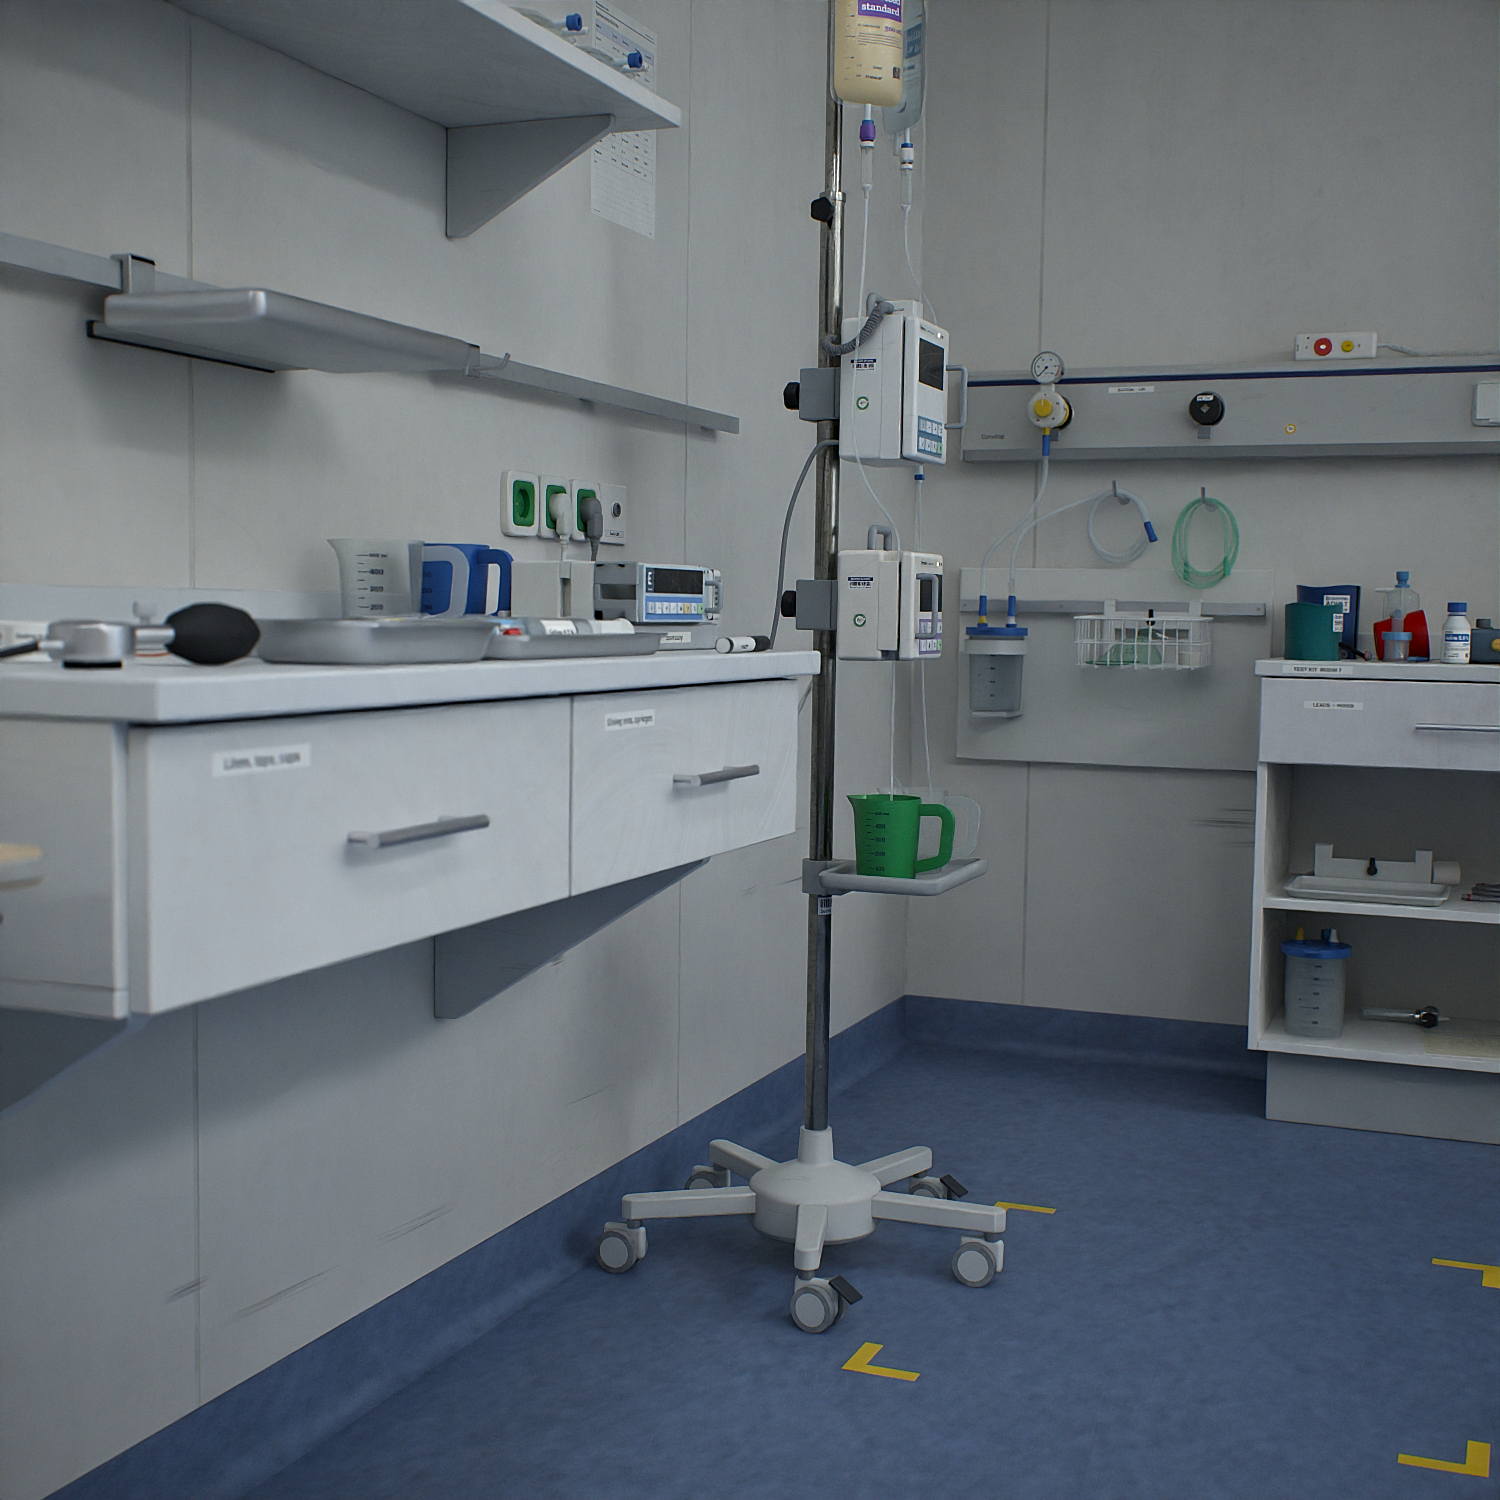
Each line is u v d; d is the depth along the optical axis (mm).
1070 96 3962
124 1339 1893
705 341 3082
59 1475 1816
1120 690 3974
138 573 1864
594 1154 2838
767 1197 2727
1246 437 3789
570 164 2638
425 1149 2399
